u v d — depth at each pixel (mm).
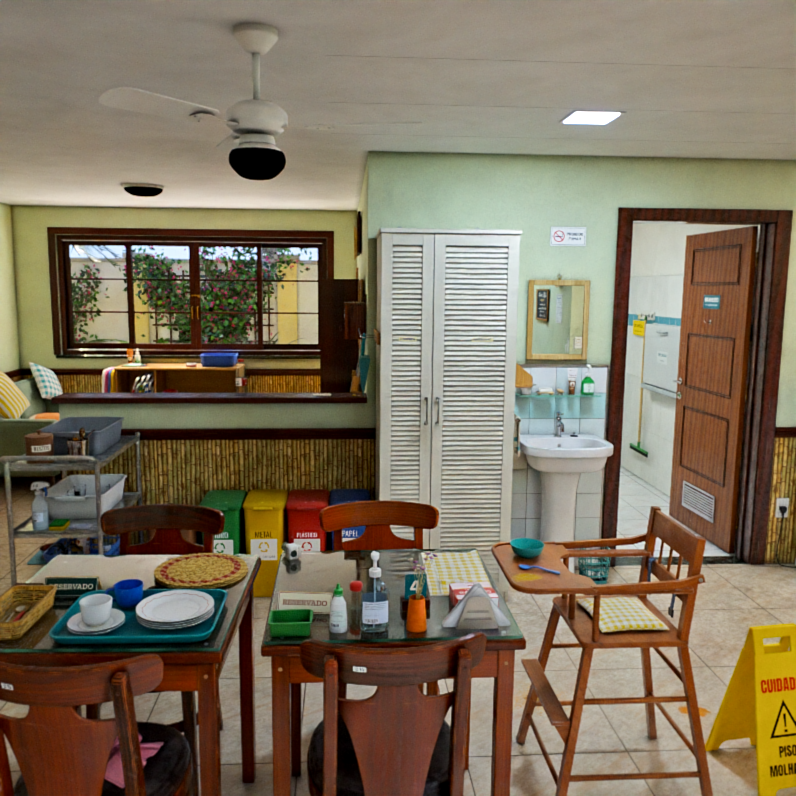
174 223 7316
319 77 2740
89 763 1652
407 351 3852
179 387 7509
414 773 1776
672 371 5936
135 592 2067
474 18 2129
